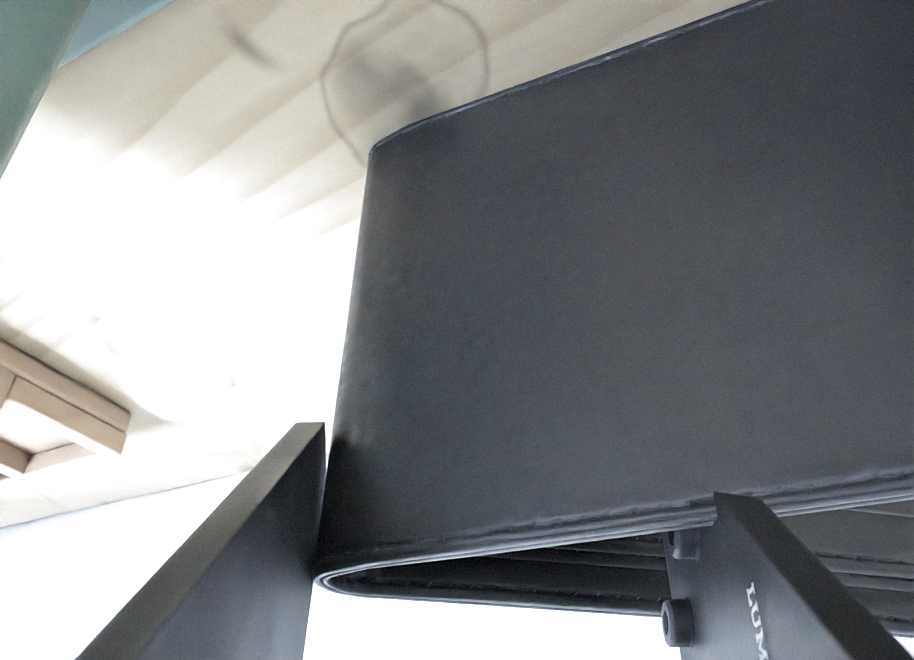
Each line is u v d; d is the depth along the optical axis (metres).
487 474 0.106
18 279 0.203
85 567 0.318
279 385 0.243
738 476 0.091
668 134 0.124
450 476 0.108
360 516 0.111
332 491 0.117
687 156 0.120
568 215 0.124
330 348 0.225
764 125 0.116
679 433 0.097
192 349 0.227
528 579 0.121
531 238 0.125
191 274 0.199
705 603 0.094
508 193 0.133
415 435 0.114
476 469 0.107
